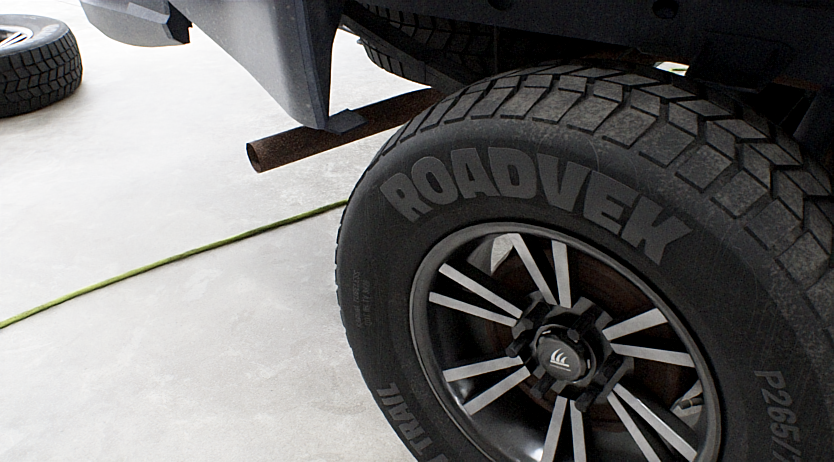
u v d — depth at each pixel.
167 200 2.256
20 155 2.548
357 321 1.142
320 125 1.116
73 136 2.698
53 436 1.403
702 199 0.712
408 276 1.060
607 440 1.119
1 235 2.067
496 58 1.395
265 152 1.324
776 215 0.711
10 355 1.611
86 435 1.405
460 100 0.895
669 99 0.797
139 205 2.227
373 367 1.172
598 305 0.965
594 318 0.971
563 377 1.017
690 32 1.121
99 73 3.348
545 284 0.963
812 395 0.718
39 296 1.807
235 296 1.810
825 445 0.734
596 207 0.779
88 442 1.390
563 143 0.774
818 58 1.028
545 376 1.059
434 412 1.158
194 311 1.755
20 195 2.282
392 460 1.353
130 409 1.467
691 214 0.716
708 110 0.791
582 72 0.857
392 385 1.168
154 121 2.831
